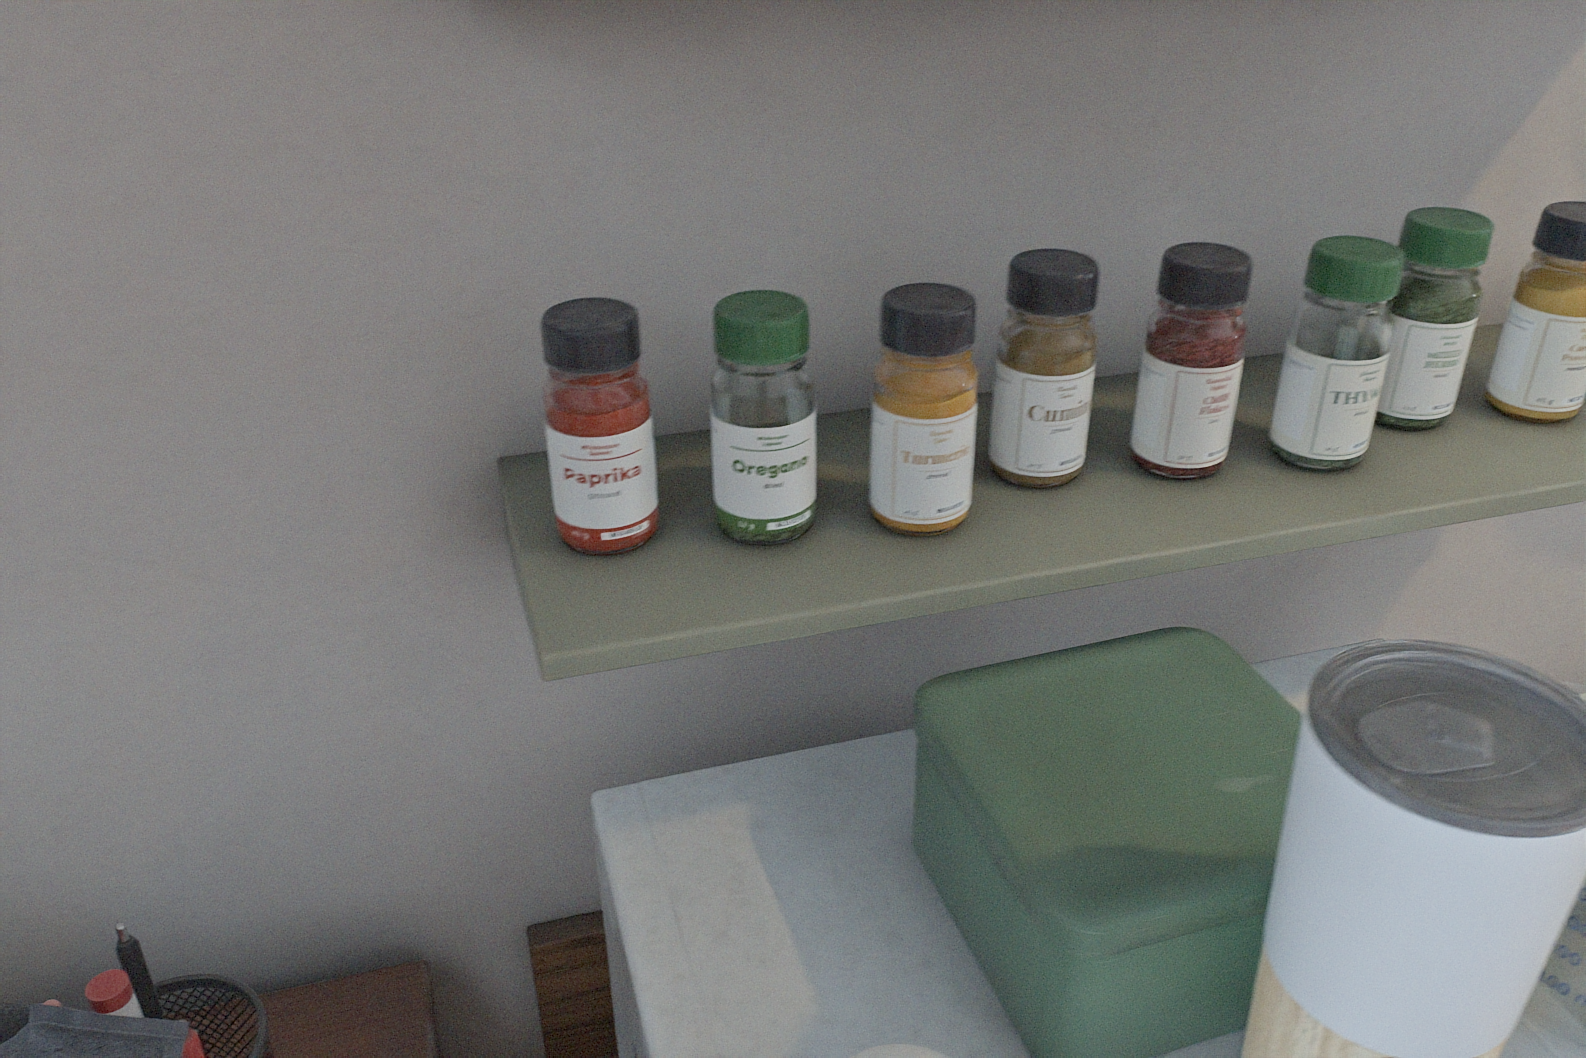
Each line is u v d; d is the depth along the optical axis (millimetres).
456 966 797
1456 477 616
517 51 556
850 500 603
